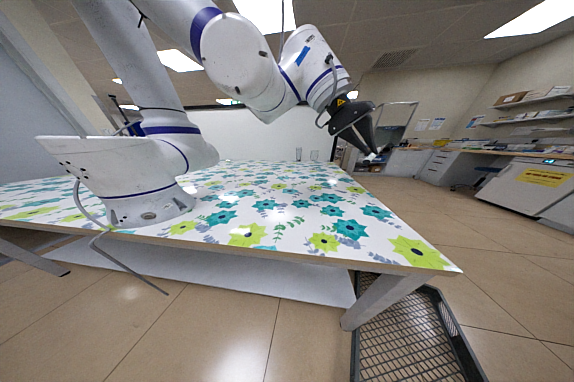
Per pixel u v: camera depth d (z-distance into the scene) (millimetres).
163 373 487
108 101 4213
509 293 737
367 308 395
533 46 1804
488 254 989
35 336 581
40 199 490
